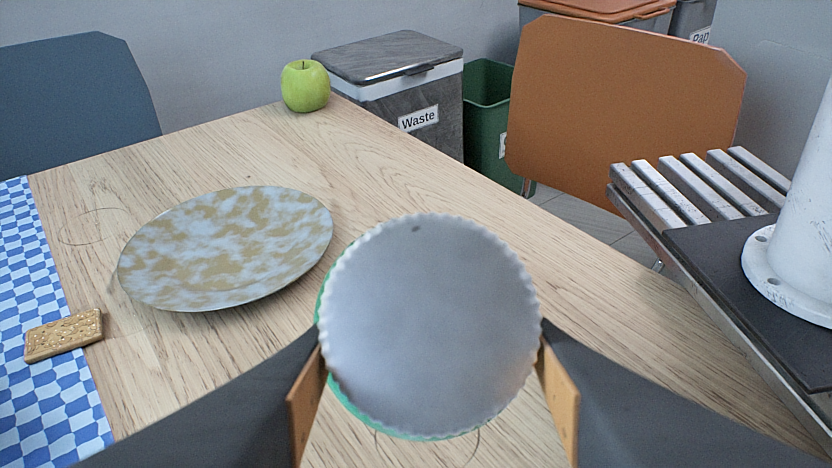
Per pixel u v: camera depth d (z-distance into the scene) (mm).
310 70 839
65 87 1062
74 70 1059
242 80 1568
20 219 666
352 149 764
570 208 1953
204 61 1487
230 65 1531
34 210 681
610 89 922
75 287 557
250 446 85
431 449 388
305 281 543
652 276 519
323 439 400
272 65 1599
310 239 575
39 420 427
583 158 1002
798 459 76
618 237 1803
